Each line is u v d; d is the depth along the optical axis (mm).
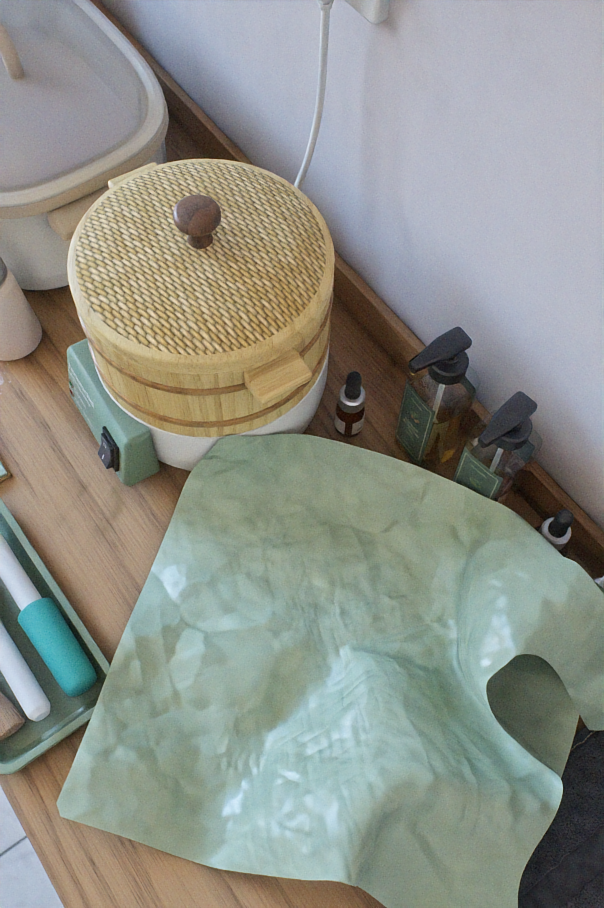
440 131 624
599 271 563
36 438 796
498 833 610
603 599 627
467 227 656
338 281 854
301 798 610
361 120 700
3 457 786
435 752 619
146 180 688
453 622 714
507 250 630
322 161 785
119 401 712
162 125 785
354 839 571
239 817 637
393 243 756
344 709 655
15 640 705
